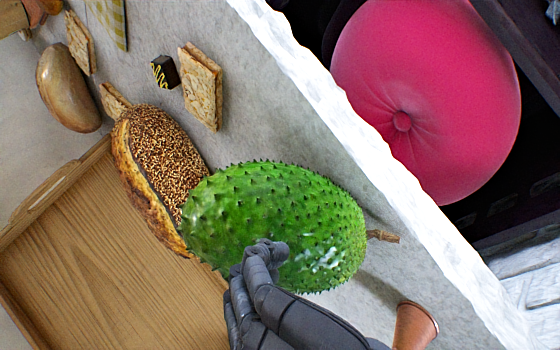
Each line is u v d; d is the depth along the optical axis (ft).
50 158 2.459
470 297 1.027
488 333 1.031
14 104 2.492
